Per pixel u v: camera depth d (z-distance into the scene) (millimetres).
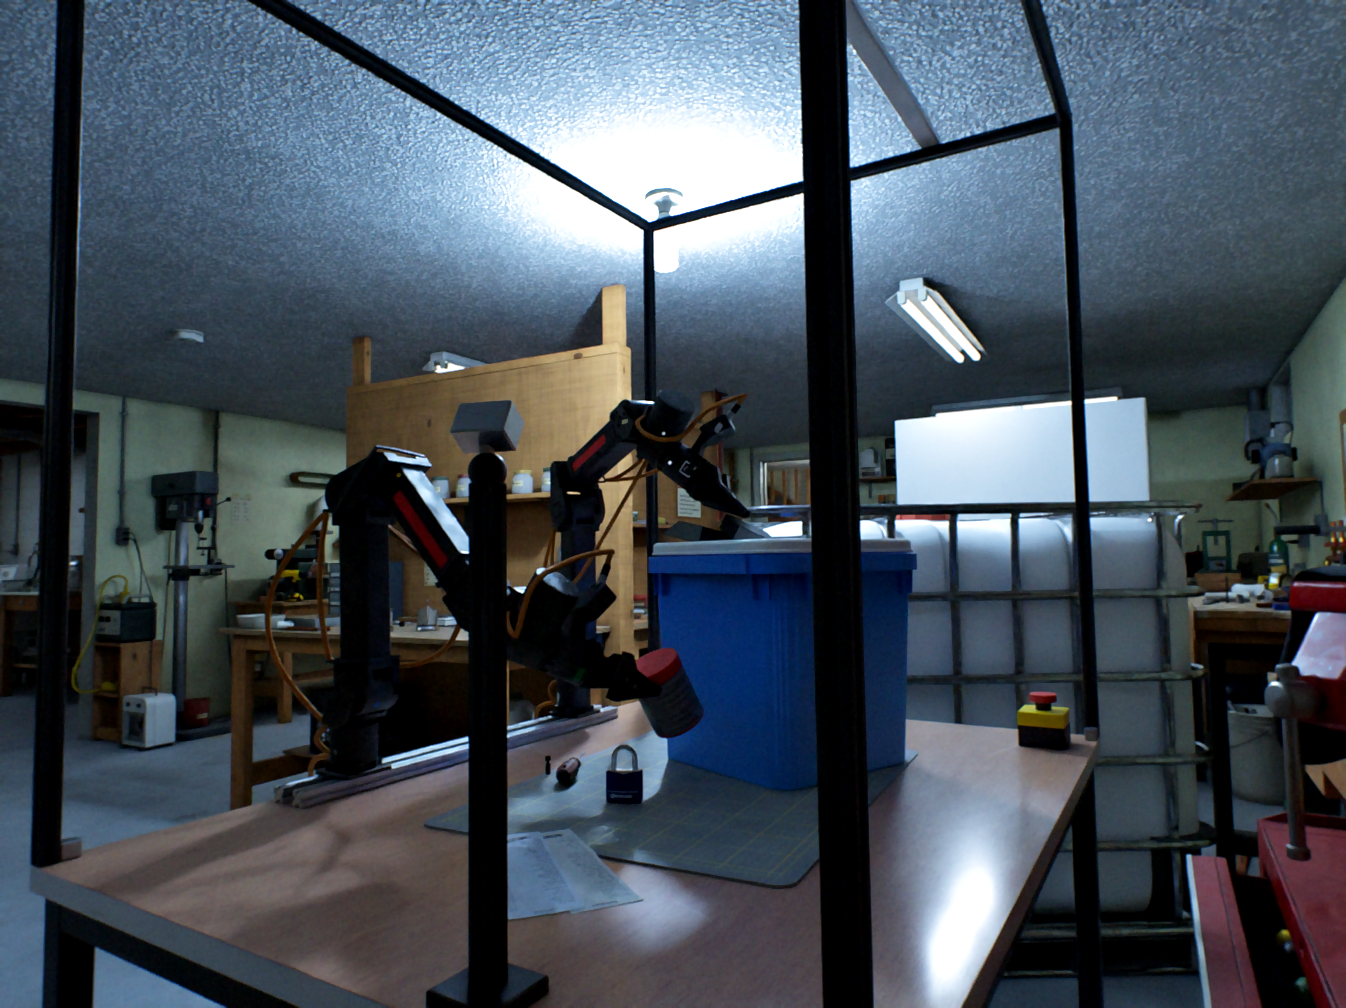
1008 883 776
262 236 2811
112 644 5059
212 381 5012
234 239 2833
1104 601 2186
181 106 2009
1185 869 2151
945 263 3164
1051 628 2180
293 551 1136
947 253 3060
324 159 2282
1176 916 2128
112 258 2992
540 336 4112
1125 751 2164
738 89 1970
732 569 1117
